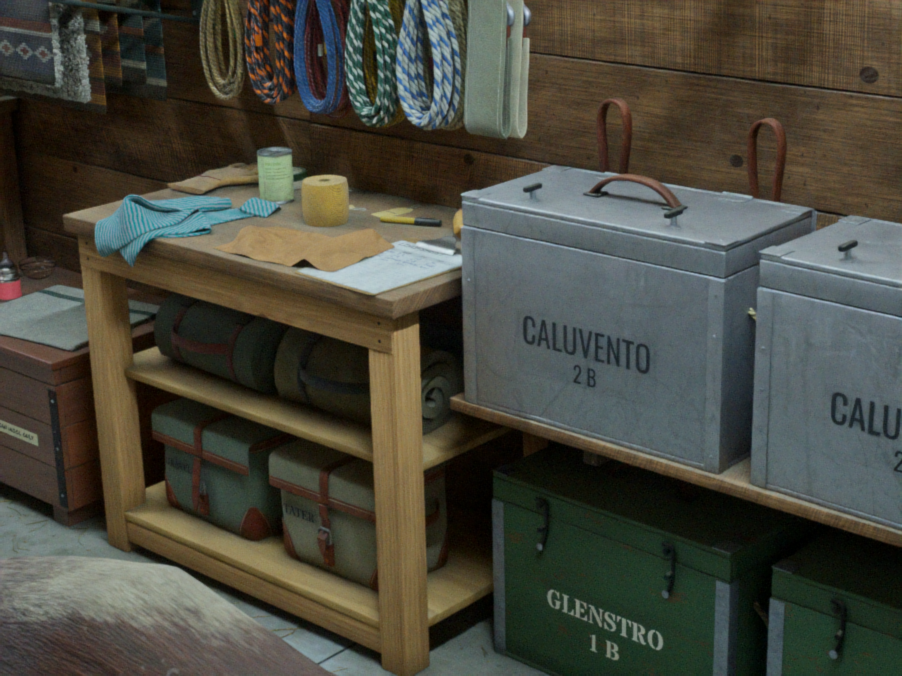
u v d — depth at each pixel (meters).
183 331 3.766
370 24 3.525
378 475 3.273
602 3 3.295
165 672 1.217
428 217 3.628
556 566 3.287
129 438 3.881
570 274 2.969
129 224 3.548
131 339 3.827
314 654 3.482
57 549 3.974
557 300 3.005
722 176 3.212
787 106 3.077
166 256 3.512
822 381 2.680
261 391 3.637
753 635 3.096
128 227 3.548
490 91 3.289
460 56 3.395
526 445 3.617
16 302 4.314
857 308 2.603
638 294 2.881
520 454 3.771
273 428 3.726
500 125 3.290
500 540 3.376
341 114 3.675
